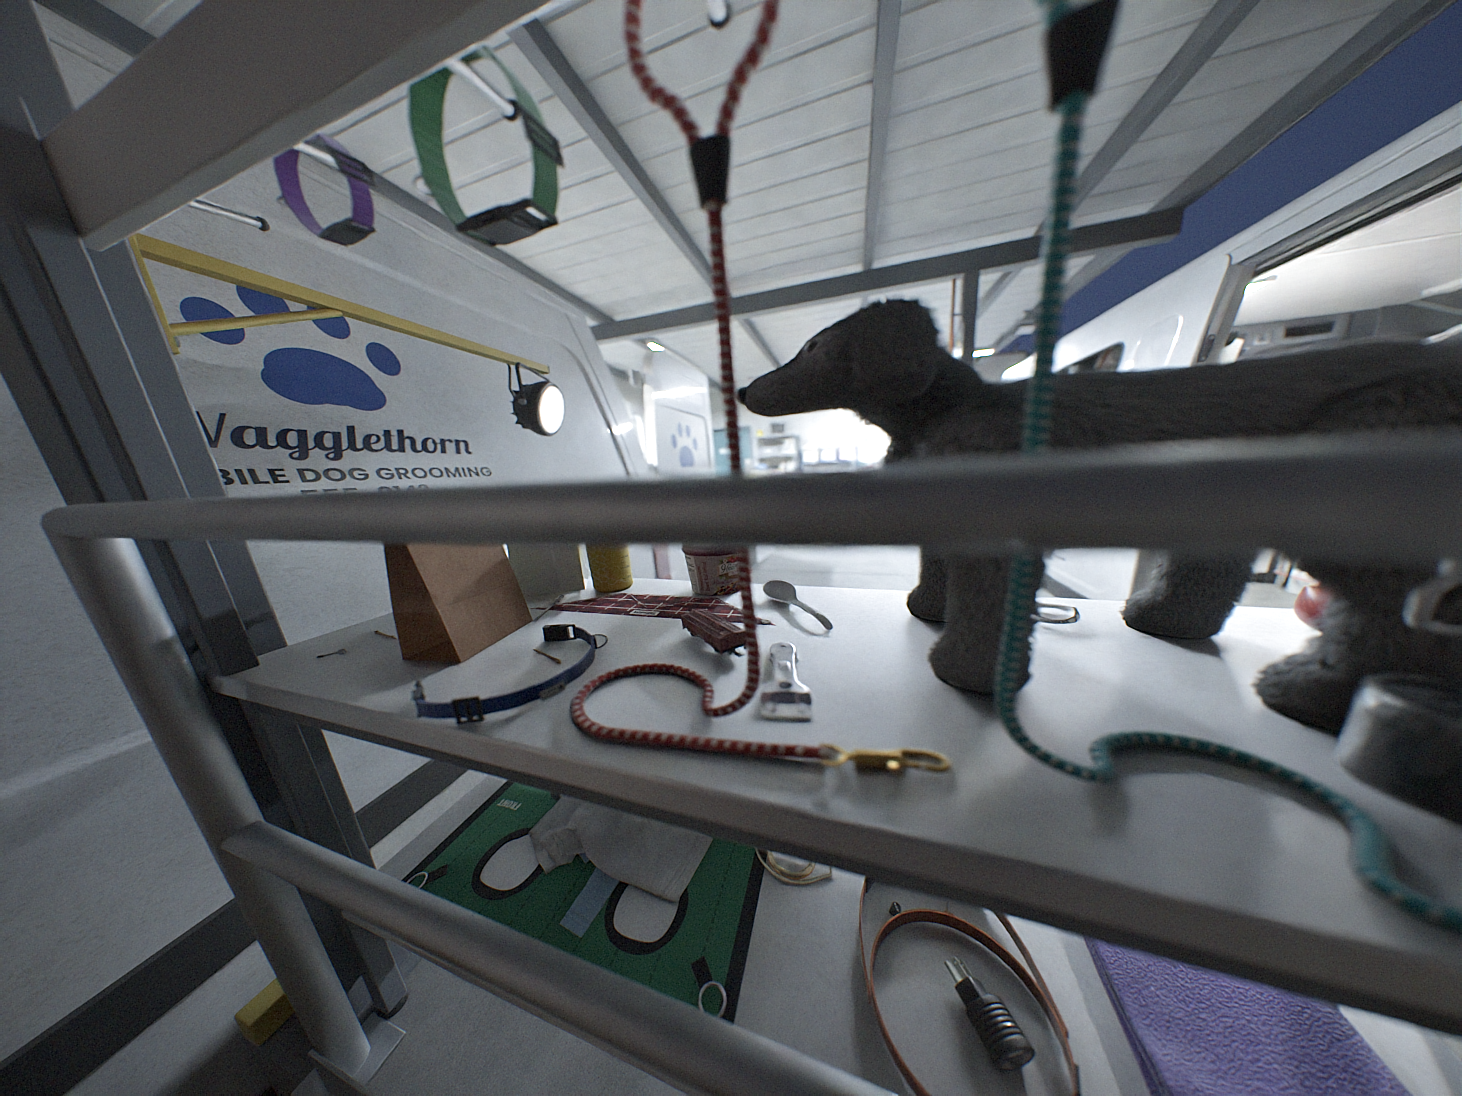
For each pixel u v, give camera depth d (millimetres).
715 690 366
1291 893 178
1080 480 105
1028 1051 367
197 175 301
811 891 536
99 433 394
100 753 507
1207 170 1940
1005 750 273
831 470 134
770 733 303
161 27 1179
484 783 759
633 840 612
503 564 541
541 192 285
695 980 446
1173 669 362
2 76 350
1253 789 232
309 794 510
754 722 317
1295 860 191
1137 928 185
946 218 2304
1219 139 1815
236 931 605
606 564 671
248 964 626
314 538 228
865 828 221
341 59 233
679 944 481
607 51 1305
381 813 792
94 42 569
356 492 219
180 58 271
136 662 378
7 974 448
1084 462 108
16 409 475
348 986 584
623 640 488
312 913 546
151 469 397
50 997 472
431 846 632
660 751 289
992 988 429
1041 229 2399
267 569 658
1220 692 324
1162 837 206
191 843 573
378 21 220
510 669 427
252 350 677
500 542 183
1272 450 98
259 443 666
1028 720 302
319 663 467
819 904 520
